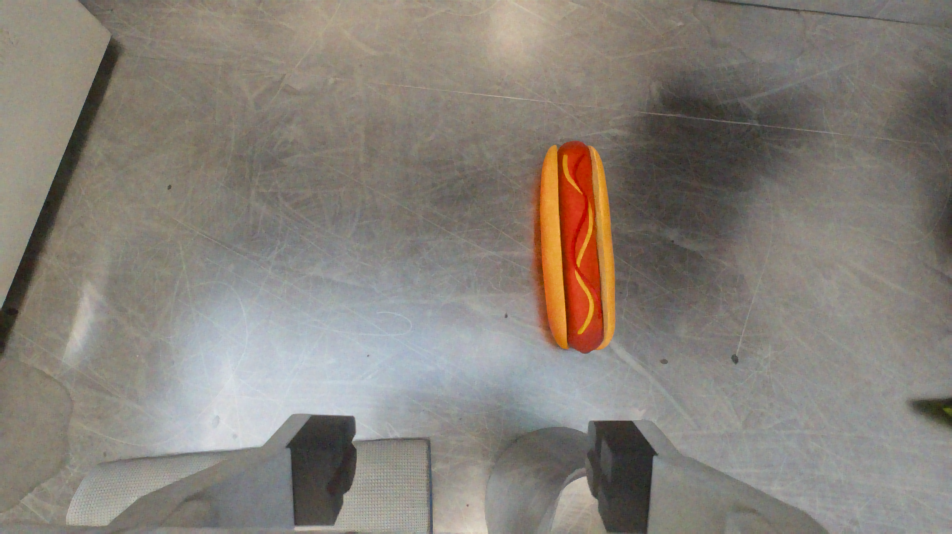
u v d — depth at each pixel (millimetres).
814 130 331
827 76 345
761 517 64
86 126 304
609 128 323
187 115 310
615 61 339
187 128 307
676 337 284
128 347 267
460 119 319
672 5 356
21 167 266
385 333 276
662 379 277
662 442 87
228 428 257
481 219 299
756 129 329
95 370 262
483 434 263
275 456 80
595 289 258
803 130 331
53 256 279
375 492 235
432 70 329
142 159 300
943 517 263
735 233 305
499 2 349
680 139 323
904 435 274
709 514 72
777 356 284
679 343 283
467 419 265
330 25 336
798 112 335
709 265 298
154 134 305
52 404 256
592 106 328
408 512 234
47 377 260
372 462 244
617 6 353
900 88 345
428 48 334
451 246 293
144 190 294
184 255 283
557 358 277
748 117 331
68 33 285
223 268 282
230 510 73
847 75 346
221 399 261
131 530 51
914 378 284
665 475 80
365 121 315
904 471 269
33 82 267
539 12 348
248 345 270
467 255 292
